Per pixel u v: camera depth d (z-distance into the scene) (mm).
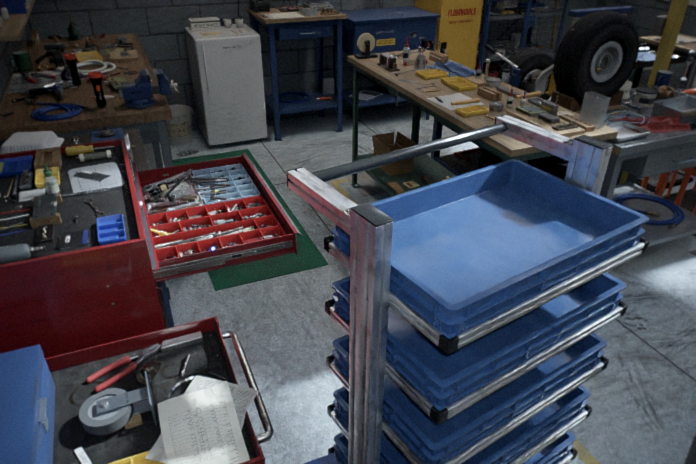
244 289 2805
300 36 4223
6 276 1165
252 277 2885
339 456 1596
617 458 1967
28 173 1539
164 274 1361
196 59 4052
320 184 1160
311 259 3035
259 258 1463
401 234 1282
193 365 1291
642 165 2554
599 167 1318
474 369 1078
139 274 1285
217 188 1756
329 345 2455
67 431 1128
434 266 1170
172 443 1075
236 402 1147
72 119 2320
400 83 2896
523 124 1491
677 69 5452
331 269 2964
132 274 1278
